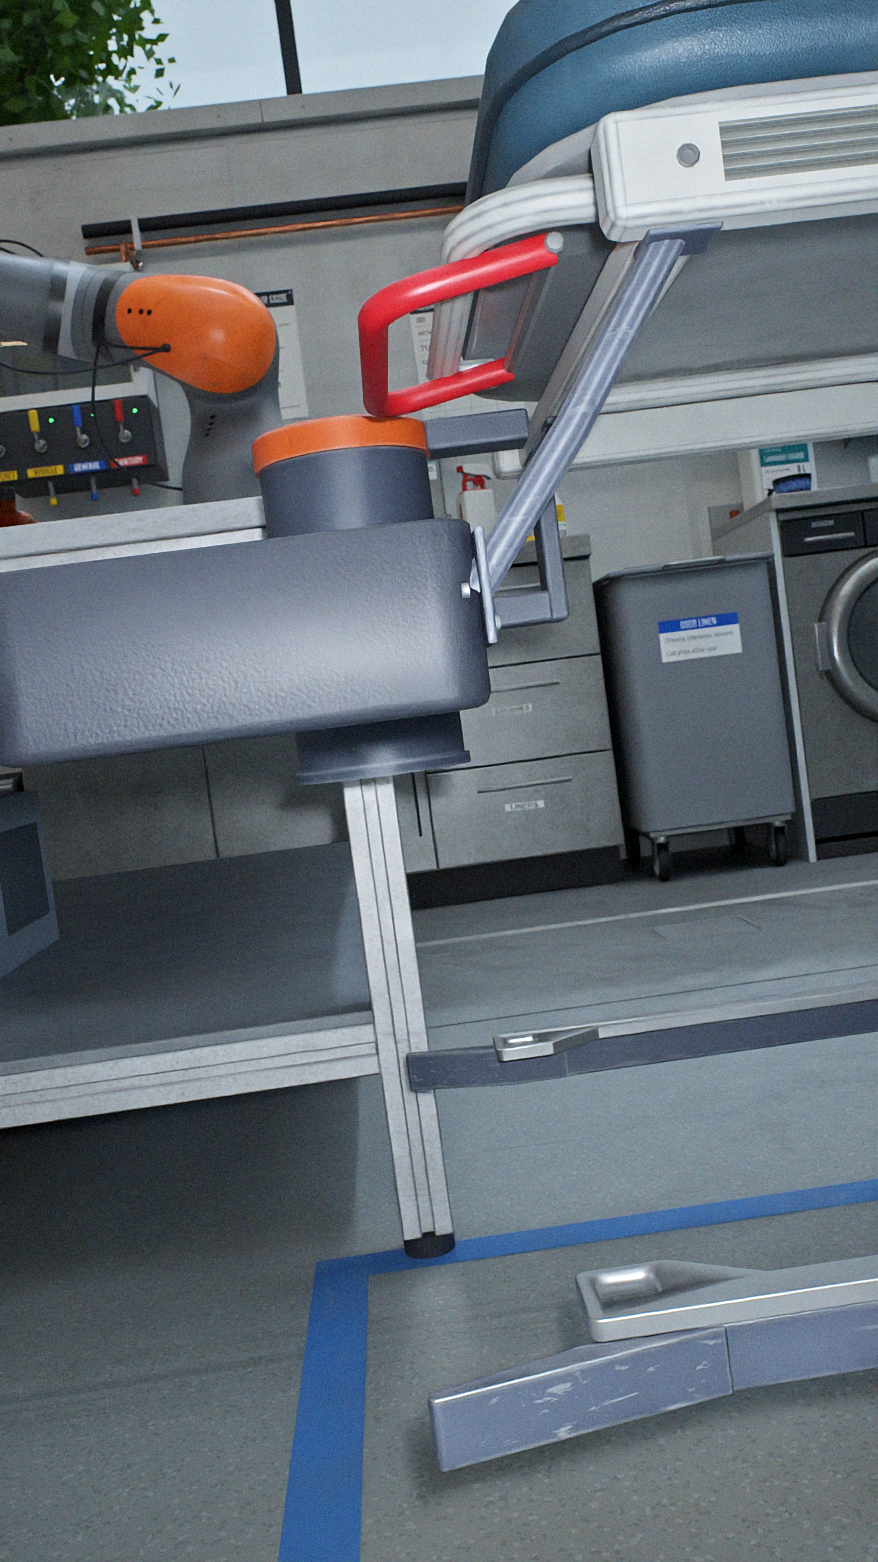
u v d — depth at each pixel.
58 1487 0.932
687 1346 0.551
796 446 3.743
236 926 1.905
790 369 0.984
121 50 8.107
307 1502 0.873
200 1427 0.988
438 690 0.526
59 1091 1.224
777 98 0.513
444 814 3.454
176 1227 1.409
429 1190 1.239
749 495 3.788
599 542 3.982
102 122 3.816
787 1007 1.047
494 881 3.537
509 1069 1.053
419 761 0.929
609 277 0.613
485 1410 0.530
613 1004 2.159
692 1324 0.554
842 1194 1.264
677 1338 0.550
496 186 0.648
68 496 3.900
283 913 1.978
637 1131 1.523
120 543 1.192
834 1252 1.143
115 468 3.578
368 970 1.226
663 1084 1.690
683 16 0.535
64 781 3.402
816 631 3.398
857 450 4.008
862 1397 0.913
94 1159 1.687
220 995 1.397
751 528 3.570
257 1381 1.048
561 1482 0.859
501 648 3.442
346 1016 1.226
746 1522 0.794
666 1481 0.846
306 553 0.521
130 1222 1.442
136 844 3.419
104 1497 0.911
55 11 7.976
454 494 3.955
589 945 2.697
